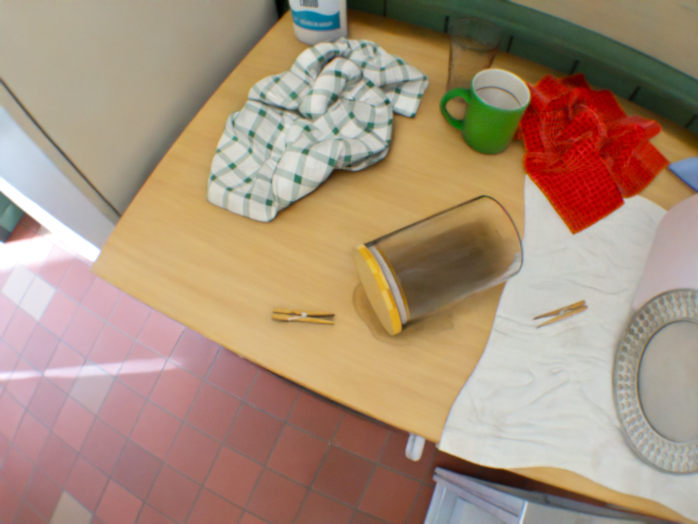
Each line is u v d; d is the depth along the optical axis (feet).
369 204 1.787
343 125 1.855
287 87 1.846
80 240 3.353
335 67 1.801
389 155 1.891
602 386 1.466
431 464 4.016
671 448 1.122
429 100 2.032
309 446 4.094
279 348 1.545
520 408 1.446
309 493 3.900
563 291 1.624
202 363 4.430
